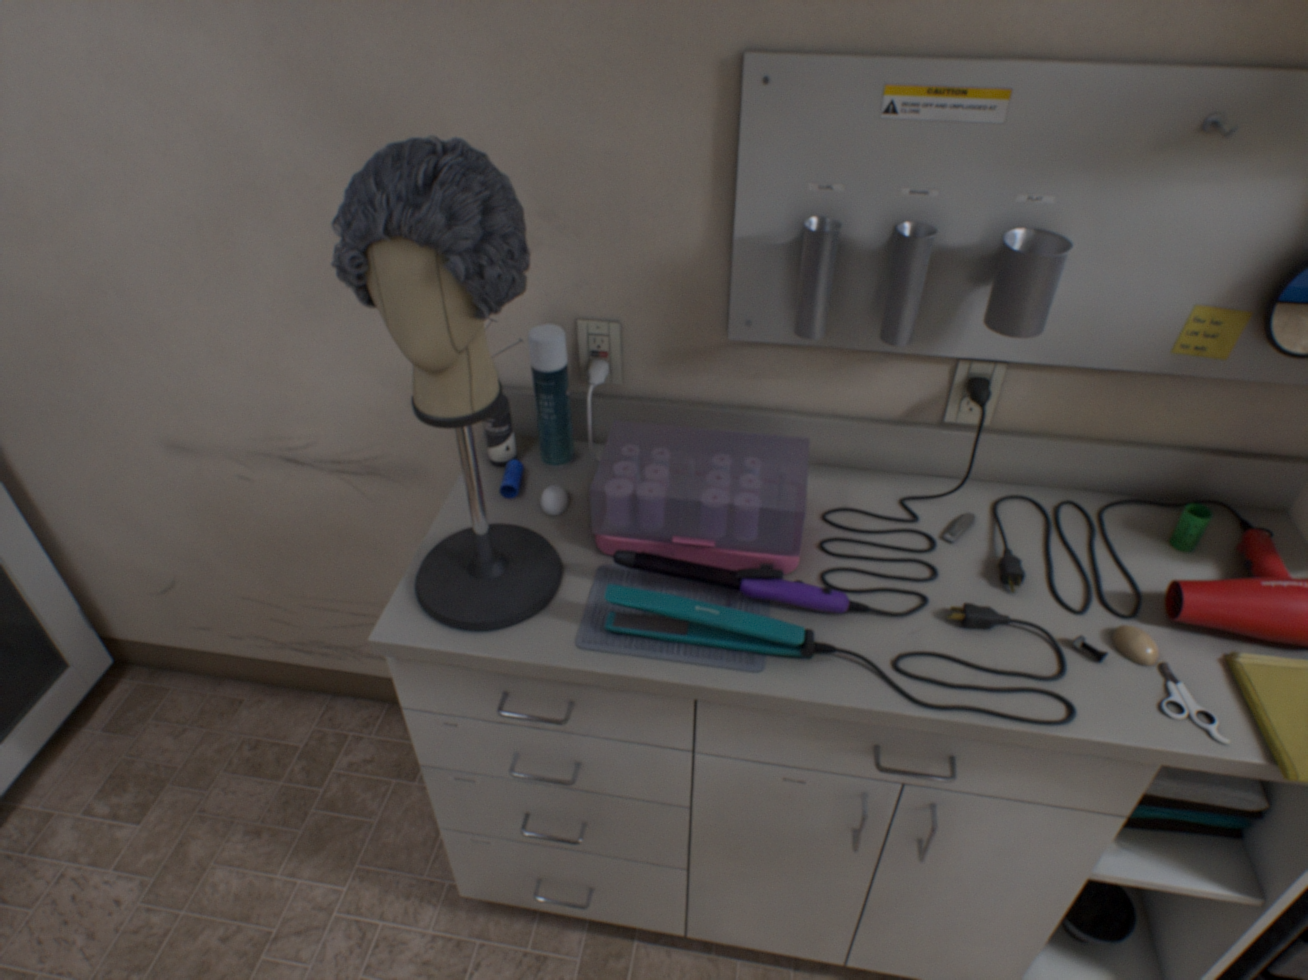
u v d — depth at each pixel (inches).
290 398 61.45
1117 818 44.69
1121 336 47.09
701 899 58.39
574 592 47.34
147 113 49.68
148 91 48.83
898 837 49.42
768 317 50.13
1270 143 40.01
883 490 53.92
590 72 43.97
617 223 48.81
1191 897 57.00
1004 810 45.99
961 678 42.52
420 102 46.48
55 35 47.74
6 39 48.39
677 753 48.06
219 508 70.31
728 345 52.47
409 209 32.58
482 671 46.47
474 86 45.44
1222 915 53.24
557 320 53.50
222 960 65.41
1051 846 47.30
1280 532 50.54
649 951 65.61
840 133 43.08
